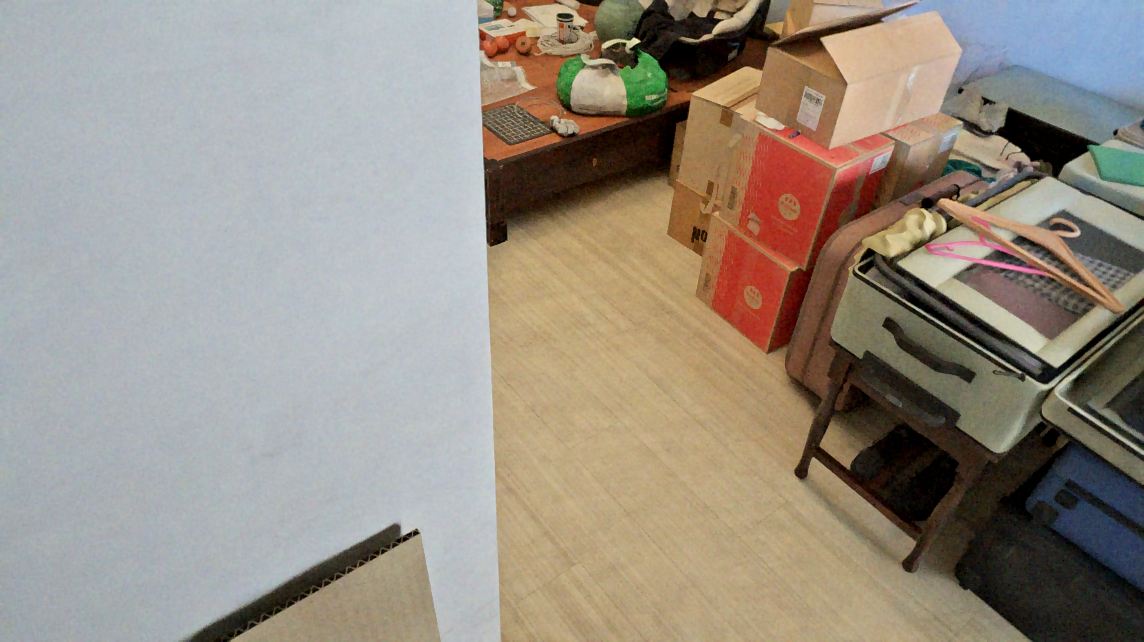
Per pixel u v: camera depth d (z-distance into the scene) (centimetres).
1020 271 174.7
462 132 36.0
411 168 35.3
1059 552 165.2
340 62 30.4
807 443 204.1
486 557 60.9
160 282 30.9
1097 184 193.5
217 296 32.8
